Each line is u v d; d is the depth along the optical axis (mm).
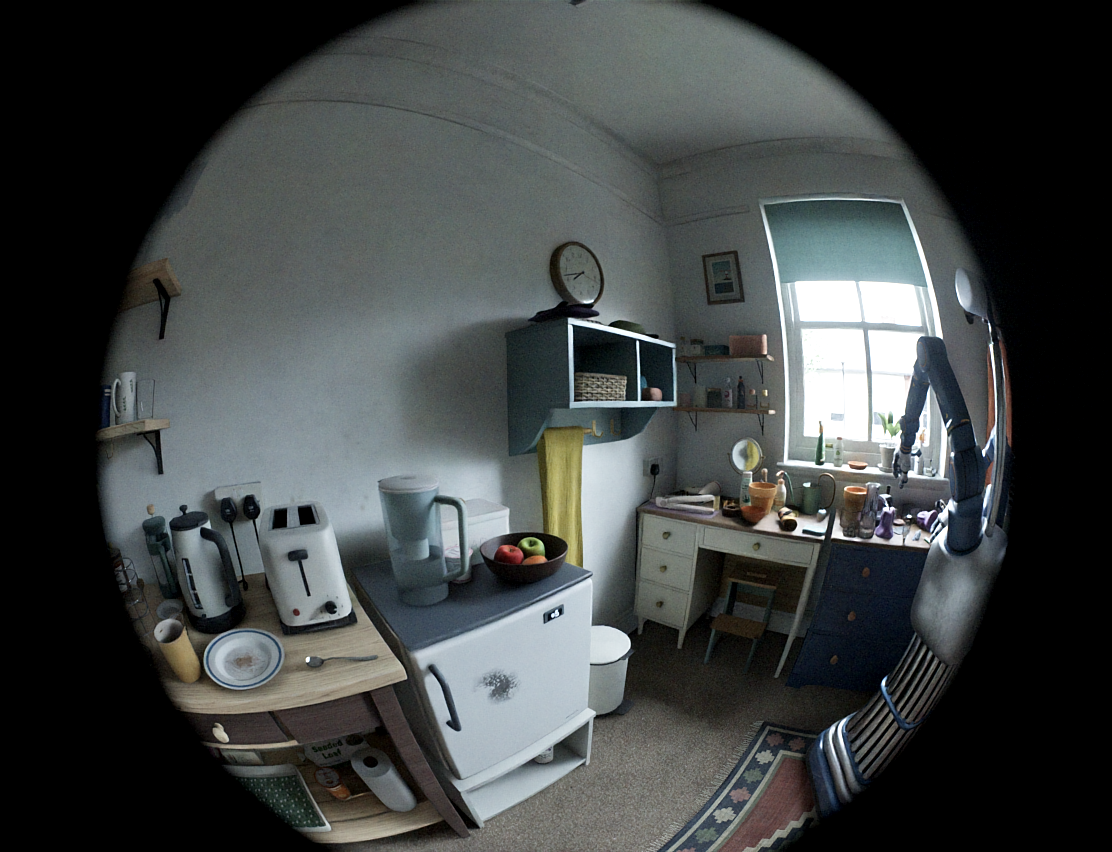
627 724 1139
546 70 926
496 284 1138
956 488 350
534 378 1104
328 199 687
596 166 1448
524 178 1161
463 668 587
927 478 947
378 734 797
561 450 1253
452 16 447
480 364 1127
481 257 1084
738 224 1566
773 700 1069
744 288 1633
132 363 317
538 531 1345
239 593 418
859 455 1366
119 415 234
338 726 377
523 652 692
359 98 601
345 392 835
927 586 433
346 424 845
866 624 893
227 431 598
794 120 899
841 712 793
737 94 880
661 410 1900
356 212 762
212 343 536
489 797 715
